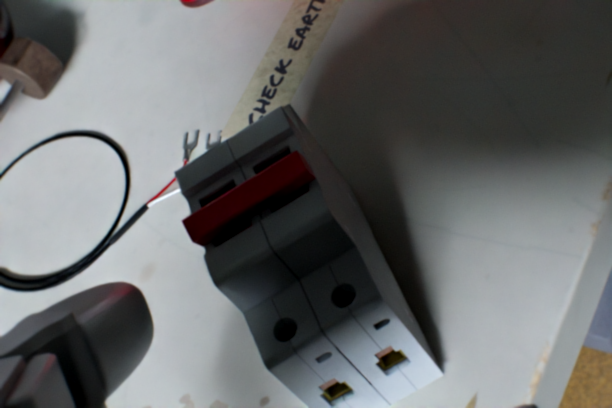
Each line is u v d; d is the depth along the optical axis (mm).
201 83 440
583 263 328
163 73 453
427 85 389
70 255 420
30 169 457
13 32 483
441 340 334
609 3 374
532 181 350
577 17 377
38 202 444
